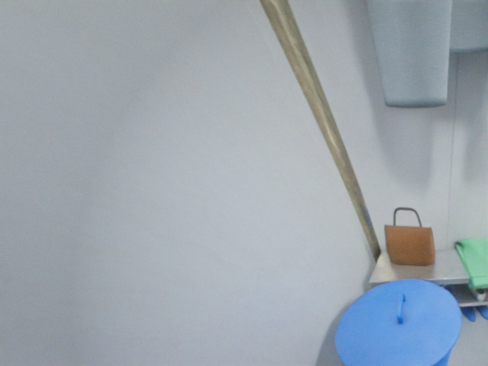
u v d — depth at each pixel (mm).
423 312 483
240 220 332
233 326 306
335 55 570
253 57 449
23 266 210
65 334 218
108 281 233
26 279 210
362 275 792
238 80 401
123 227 244
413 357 386
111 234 238
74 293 221
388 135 657
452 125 653
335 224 604
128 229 246
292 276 407
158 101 295
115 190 247
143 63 297
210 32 384
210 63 366
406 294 547
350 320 476
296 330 408
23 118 226
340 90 602
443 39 478
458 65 587
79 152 239
